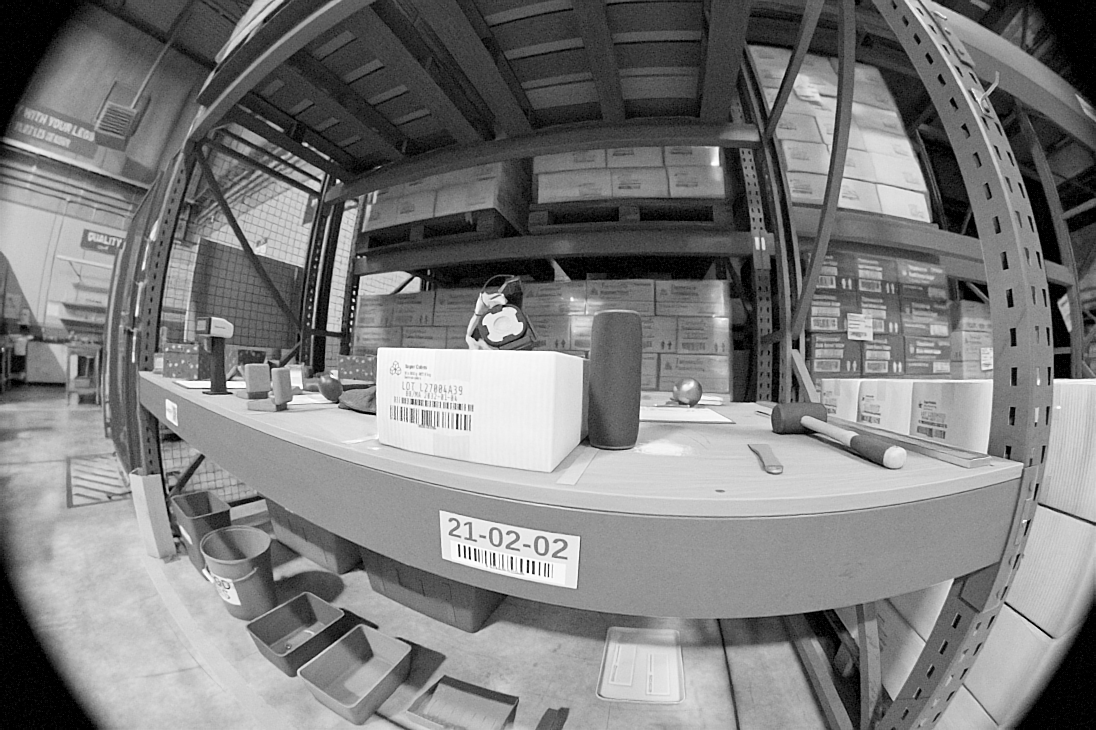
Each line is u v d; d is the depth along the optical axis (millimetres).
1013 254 176
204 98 753
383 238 2066
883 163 1215
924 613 355
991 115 157
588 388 550
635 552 283
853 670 518
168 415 613
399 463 353
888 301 1250
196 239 5527
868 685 297
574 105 1400
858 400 887
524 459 358
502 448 364
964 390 409
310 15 579
